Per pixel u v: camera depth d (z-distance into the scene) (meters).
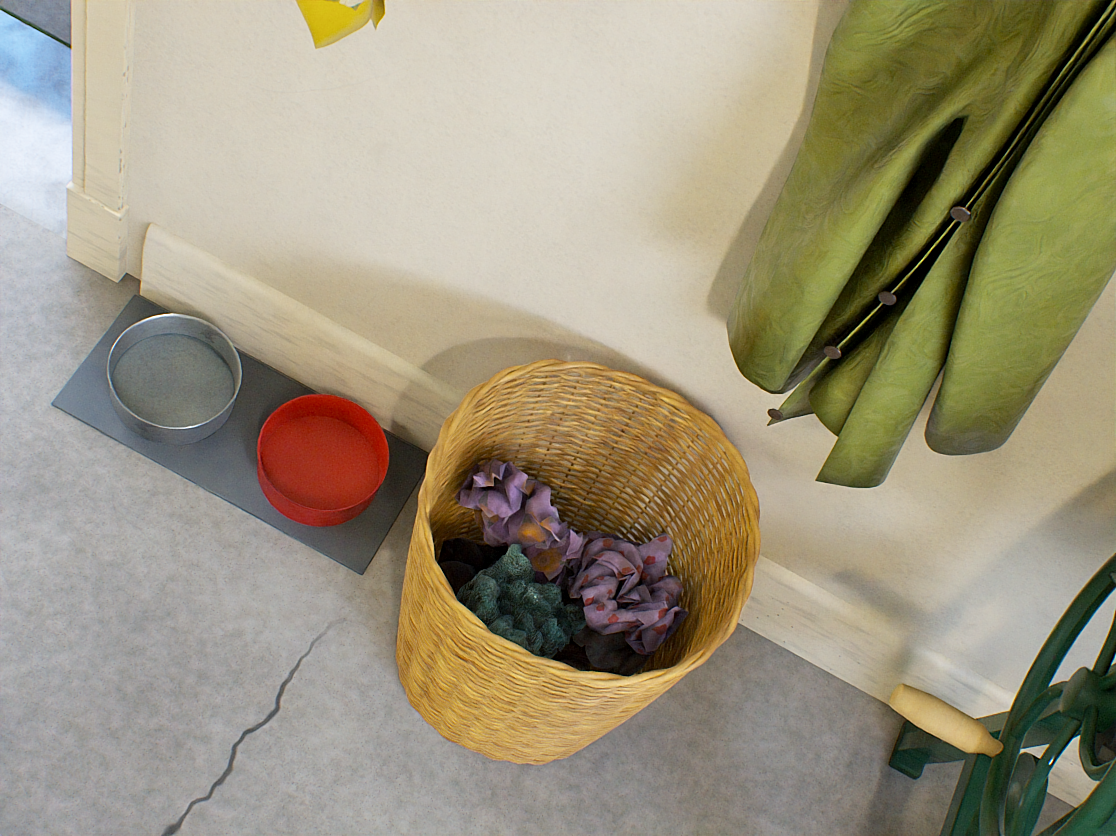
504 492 2.020
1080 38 1.243
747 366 1.665
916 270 1.545
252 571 2.201
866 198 1.450
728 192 1.725
